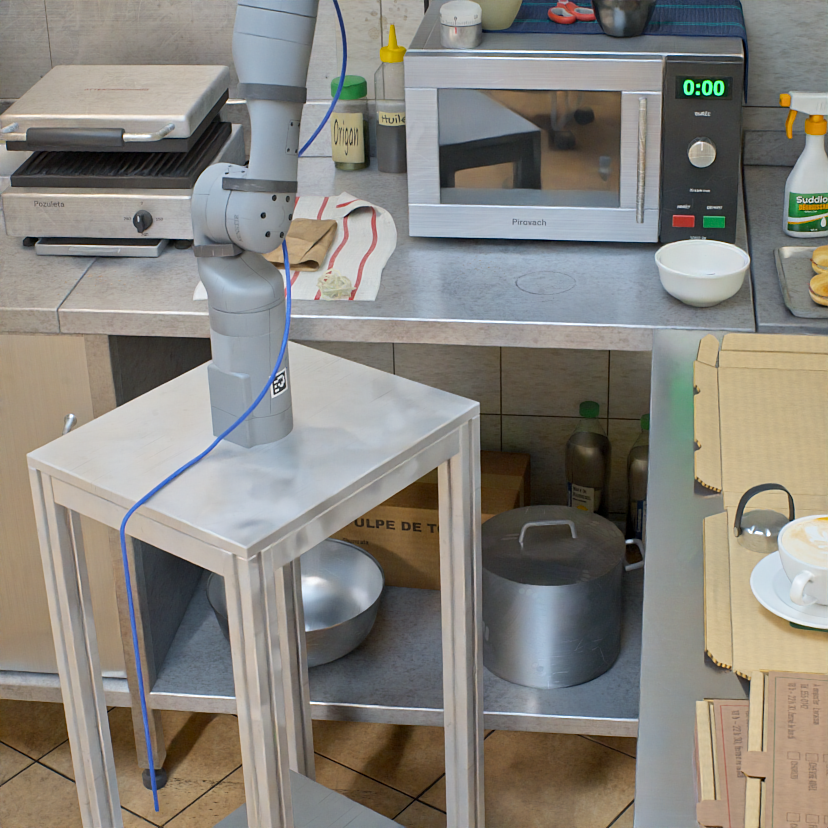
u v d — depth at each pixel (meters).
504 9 2.658
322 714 2.879
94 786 2.337
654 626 1.797
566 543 2.878
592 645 2.865
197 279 2.640
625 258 2.667
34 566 2.855
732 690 1.696
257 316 2.066
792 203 2.700
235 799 2.977
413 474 2.153
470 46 2.611
